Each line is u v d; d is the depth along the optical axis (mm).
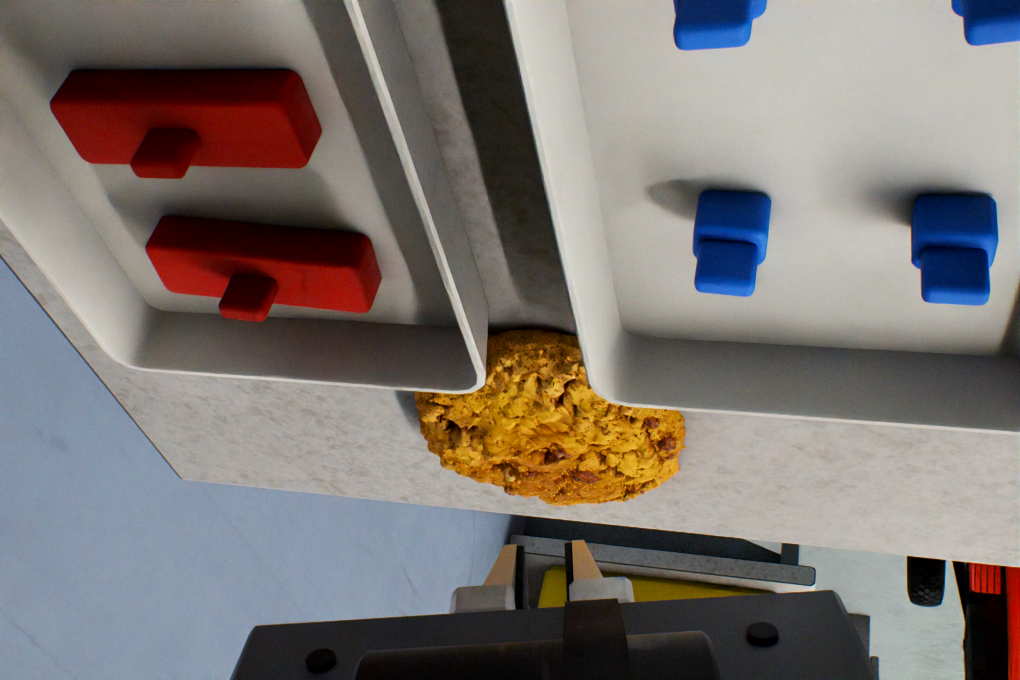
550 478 363
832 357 298
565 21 231
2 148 295
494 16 240
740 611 217
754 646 206
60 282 323
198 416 423
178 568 638
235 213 310
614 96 246
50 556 530
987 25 182
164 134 266
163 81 266
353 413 395
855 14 216
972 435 324
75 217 323
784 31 222
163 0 253
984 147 234
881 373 292
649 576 1273
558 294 314
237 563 703
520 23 210
